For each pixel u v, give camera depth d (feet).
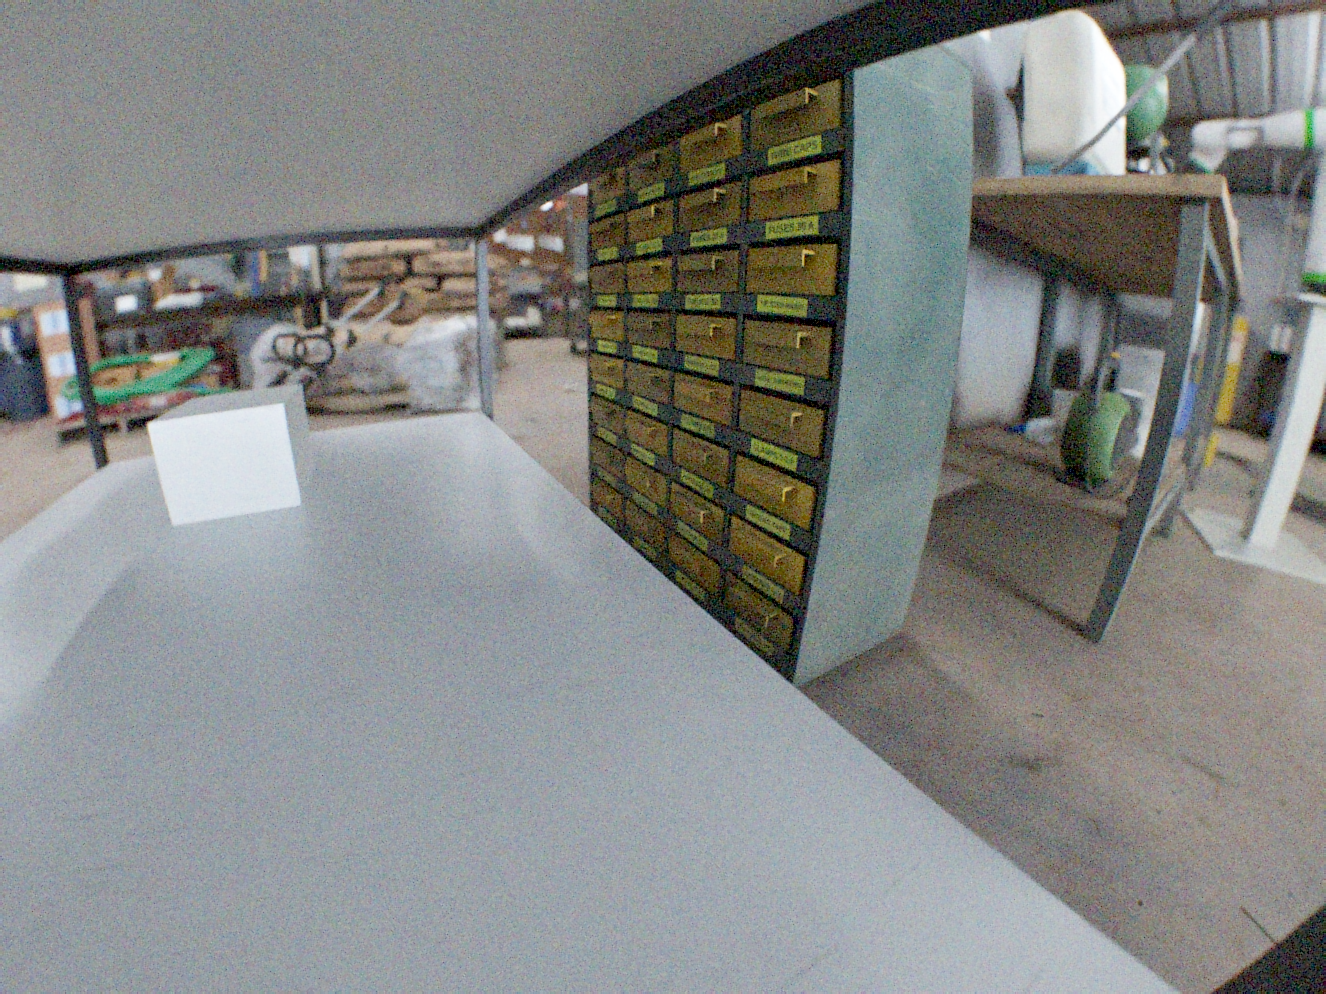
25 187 1.255
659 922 0.848
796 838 1.031
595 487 4.308
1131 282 4.980
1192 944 0.905
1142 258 3.496
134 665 1.370
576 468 6.005
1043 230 3.470
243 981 0.595
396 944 0.749
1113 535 4.187
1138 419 3.873
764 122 2.069
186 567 2.062
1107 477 2.976
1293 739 1.512
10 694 1.066
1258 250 9.632
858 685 2.548
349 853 0.930
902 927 0.784
